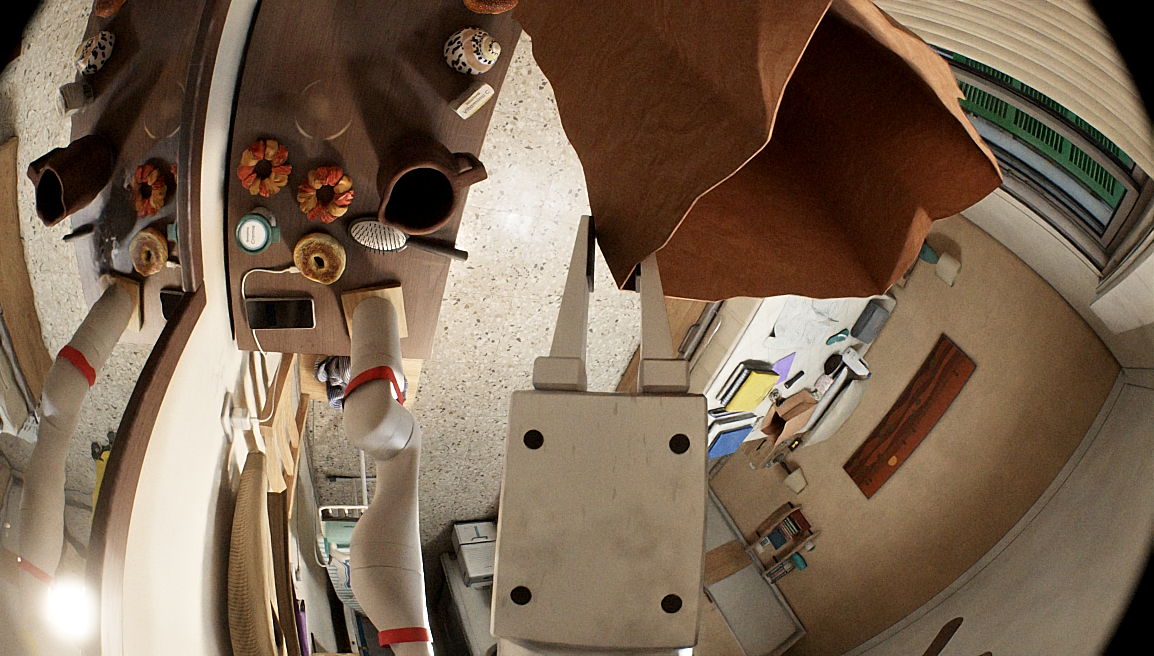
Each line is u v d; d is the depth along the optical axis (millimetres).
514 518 115
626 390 2541
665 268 195
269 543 561
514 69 1289
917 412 2296
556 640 98
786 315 1858
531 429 126
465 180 522
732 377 1962
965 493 1800
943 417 2098
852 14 119
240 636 365
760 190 276
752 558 3521
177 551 301
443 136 620
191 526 369
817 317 1935
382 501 464
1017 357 1541
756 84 111
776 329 1870
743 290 215
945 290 2131
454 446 2419
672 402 124
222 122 413
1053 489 1054
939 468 2059
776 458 3305
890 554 2270
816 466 3113
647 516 111
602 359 2422
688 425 120
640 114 163
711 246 217
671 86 154
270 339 701
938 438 2113
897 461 2395
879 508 2477
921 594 1880
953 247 2040
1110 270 402
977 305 1874
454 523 2935
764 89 108
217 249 529
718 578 3232
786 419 2333
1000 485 1528
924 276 2298
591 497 115
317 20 404
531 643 98
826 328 2057
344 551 1225
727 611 2924
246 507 543
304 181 549
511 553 111
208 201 446
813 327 2057
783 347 2015
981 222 1684
